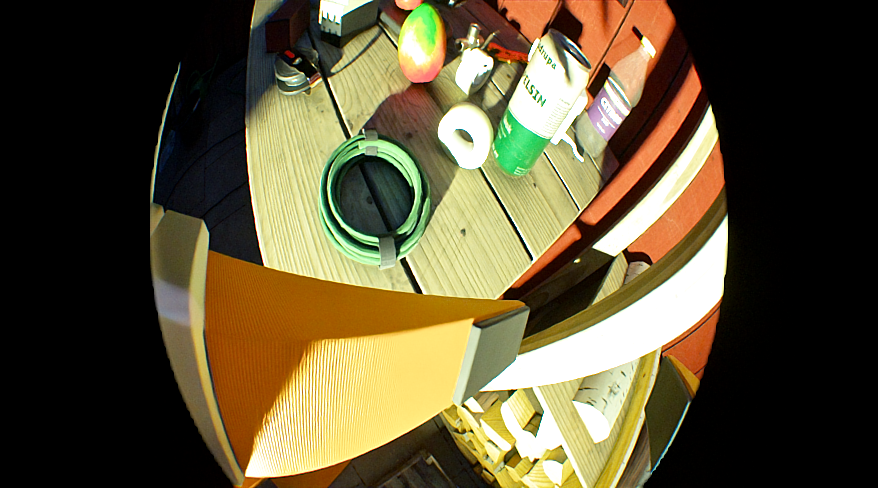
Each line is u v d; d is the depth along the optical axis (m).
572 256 0.632
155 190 0.675
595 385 0.278
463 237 0.244
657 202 0.314
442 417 0.864
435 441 0.882
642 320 0.135
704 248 0.074
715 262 0.062
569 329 0.227
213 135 1.061
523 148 0.253
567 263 0.594
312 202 0.214
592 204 0.534
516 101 0.236
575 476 0.302
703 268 0.076
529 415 0.394
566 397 0.287
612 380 0.266
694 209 0.271
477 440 0.627
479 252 0.243
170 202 0.767
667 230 0.356
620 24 0.307
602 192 0.499
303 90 0.251
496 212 0.267
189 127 0.848
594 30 0.367
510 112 0.248
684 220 0.305
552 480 0.321
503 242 0.255
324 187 0.202
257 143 0.217
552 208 0.297
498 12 0.558
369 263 0.205
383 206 0.234
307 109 0.252
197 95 0.885
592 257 0.487
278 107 0.242
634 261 0.458
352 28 0.307
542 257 0.732
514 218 0.272
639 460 0.213
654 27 0.224
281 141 0.227
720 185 0.170
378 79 0.300
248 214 0.999
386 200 0.236
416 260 0.222
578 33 0.404
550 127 0.226
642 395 0.278
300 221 0.203
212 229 0.887
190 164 0.924
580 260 0.519
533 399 0.394
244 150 1.110
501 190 0.282
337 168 0.211
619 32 0.315
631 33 0.289
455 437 0.831
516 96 0.235
